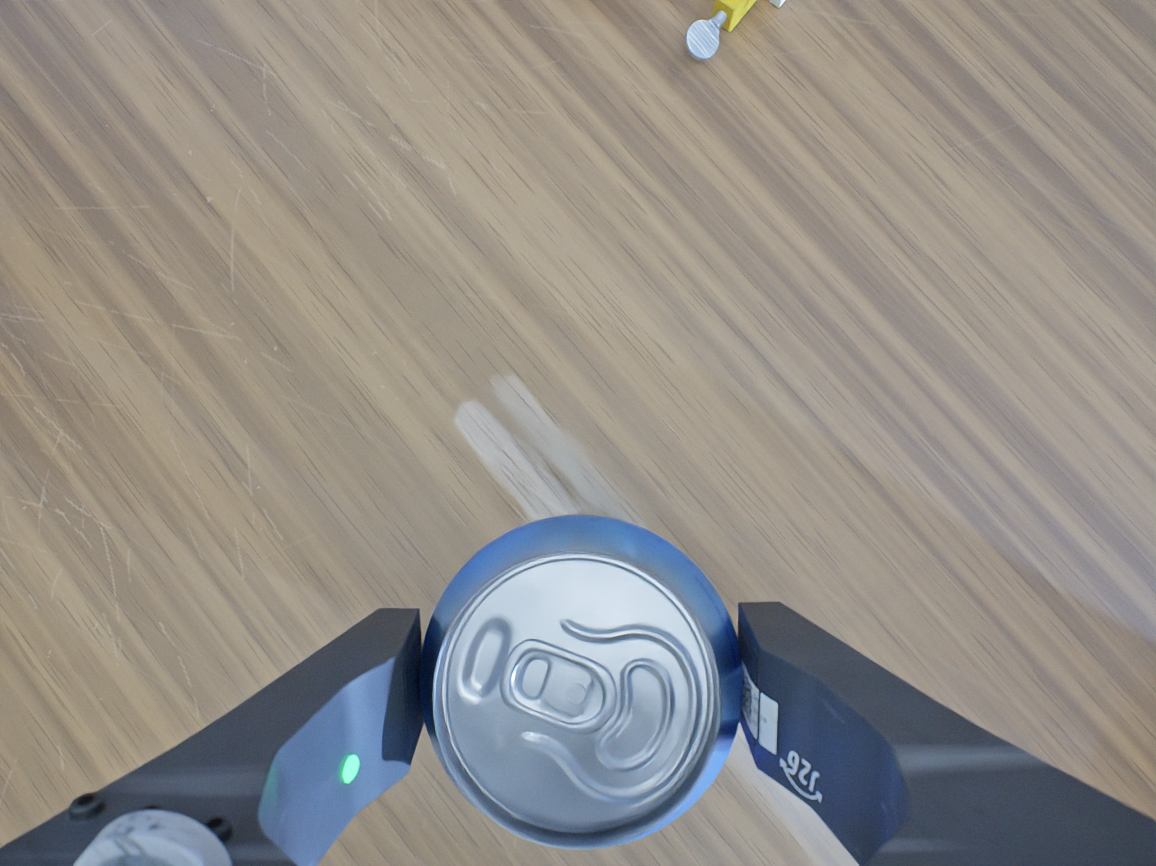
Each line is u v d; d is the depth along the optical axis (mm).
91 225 286
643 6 283
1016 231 267
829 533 260
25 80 294
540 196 278
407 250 278
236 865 94
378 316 276
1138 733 248
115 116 290
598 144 278
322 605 267
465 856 255
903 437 262
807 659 139
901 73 275
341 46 288
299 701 129
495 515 267
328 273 279
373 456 271
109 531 274
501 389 271
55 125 291
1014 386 261
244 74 289
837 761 129
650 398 268
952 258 267
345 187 282
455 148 281
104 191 287
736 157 275
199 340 279
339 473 271
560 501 266
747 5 275
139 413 278
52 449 278
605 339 271
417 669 159
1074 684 250
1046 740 249
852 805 125
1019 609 254
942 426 261
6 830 265
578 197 277
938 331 265
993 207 268
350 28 288
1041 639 252
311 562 268
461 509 267
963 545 257
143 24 293
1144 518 255
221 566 270
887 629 255
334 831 132
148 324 281
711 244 272
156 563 271
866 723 120
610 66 281
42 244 286
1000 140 270
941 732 117
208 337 279
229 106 288
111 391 279
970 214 268
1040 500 257
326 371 275
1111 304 262
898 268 268
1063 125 270
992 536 257
